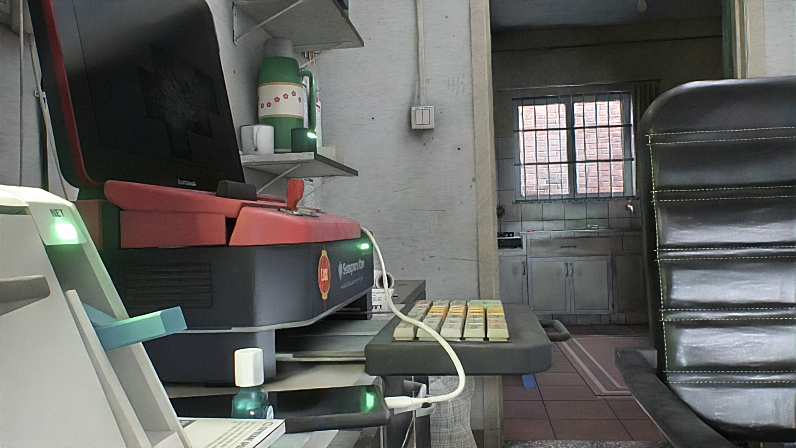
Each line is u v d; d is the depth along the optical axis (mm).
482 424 2453
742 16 2344
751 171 948
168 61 721
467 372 490
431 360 494
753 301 924
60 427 165
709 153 959
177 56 747
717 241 942
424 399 426
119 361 210
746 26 2324
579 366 3788
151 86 667
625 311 5298
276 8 1733
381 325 689
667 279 942
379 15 2509
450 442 2134
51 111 525
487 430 2438
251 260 496
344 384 499
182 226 504
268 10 1746
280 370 557
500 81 6022
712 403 908
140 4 682
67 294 190
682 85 986
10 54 870
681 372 925
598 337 4714
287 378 526
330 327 687
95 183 534
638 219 5846
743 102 962
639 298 5290
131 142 604
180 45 763
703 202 953
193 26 815
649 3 5331
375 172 2510
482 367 489
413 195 2490
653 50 5838
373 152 2511
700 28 5784
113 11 622
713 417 905
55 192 952
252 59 1807
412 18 2491
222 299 498
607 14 5578
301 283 519
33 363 165
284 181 2061
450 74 2471
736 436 902
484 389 2440
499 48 6024
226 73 1616
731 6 2441
